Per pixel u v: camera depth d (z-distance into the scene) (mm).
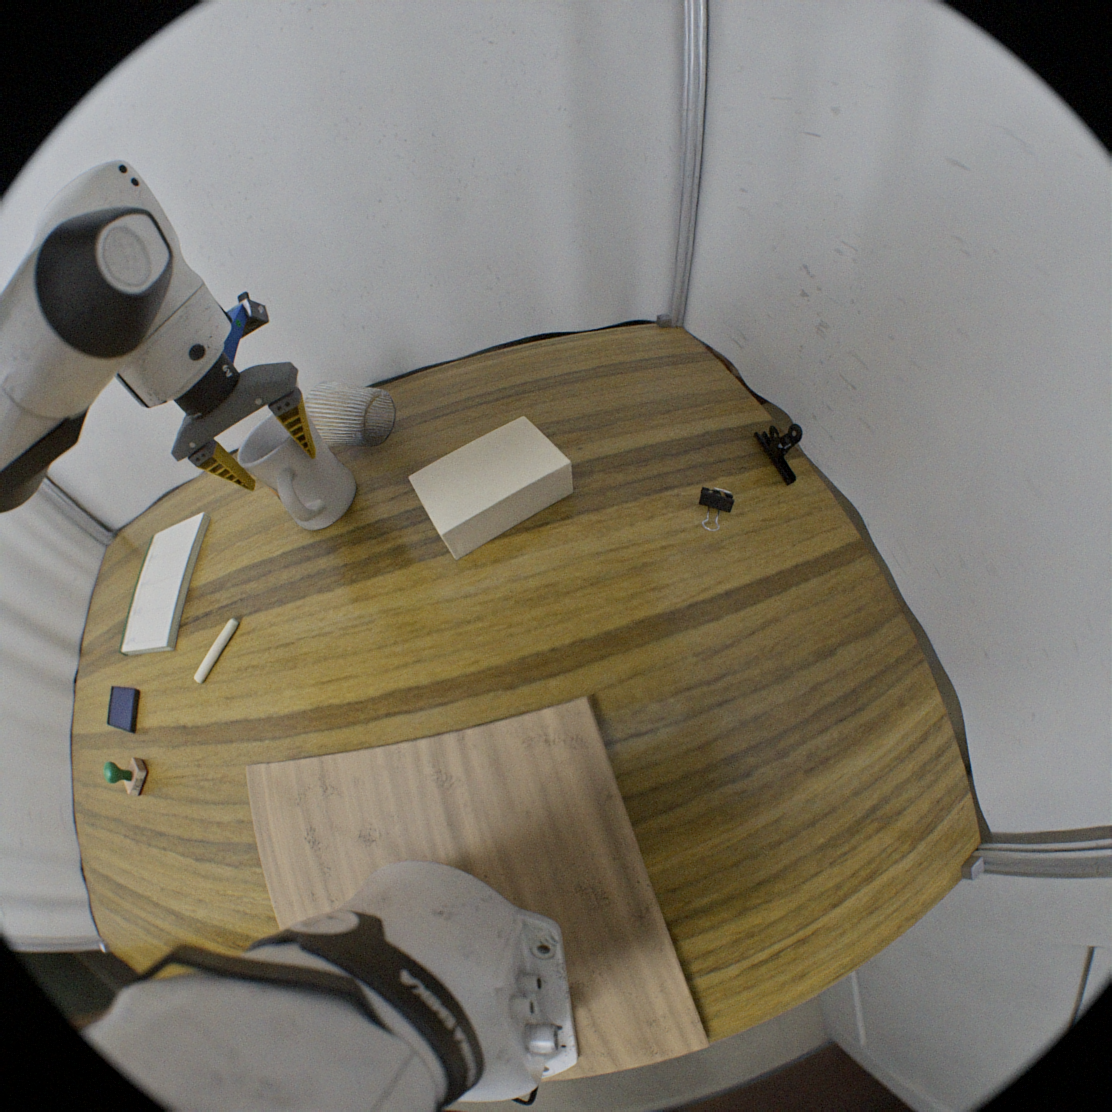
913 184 102
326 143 175
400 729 270
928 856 173
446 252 364
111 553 404
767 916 182
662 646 293
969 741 212
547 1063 111
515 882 201
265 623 318
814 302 289
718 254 372
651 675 283
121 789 206
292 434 262
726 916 187
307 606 325
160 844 185
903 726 237
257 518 389
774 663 279
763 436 389
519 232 373
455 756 246
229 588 342
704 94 189
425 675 291
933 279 145
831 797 221
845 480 345
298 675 292
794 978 146
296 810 220
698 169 292
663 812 233
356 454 422
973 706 217
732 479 369
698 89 184
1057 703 118
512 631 306
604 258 427
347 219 273
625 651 293
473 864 208
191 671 292
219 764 245
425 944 119
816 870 194
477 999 99
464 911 162
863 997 291
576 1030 135
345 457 422
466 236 356
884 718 244
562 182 312
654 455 388
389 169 239
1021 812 127
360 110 156
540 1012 140
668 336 511
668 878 208
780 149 189
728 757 248
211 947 135
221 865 192
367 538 359
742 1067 340
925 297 161
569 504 362
